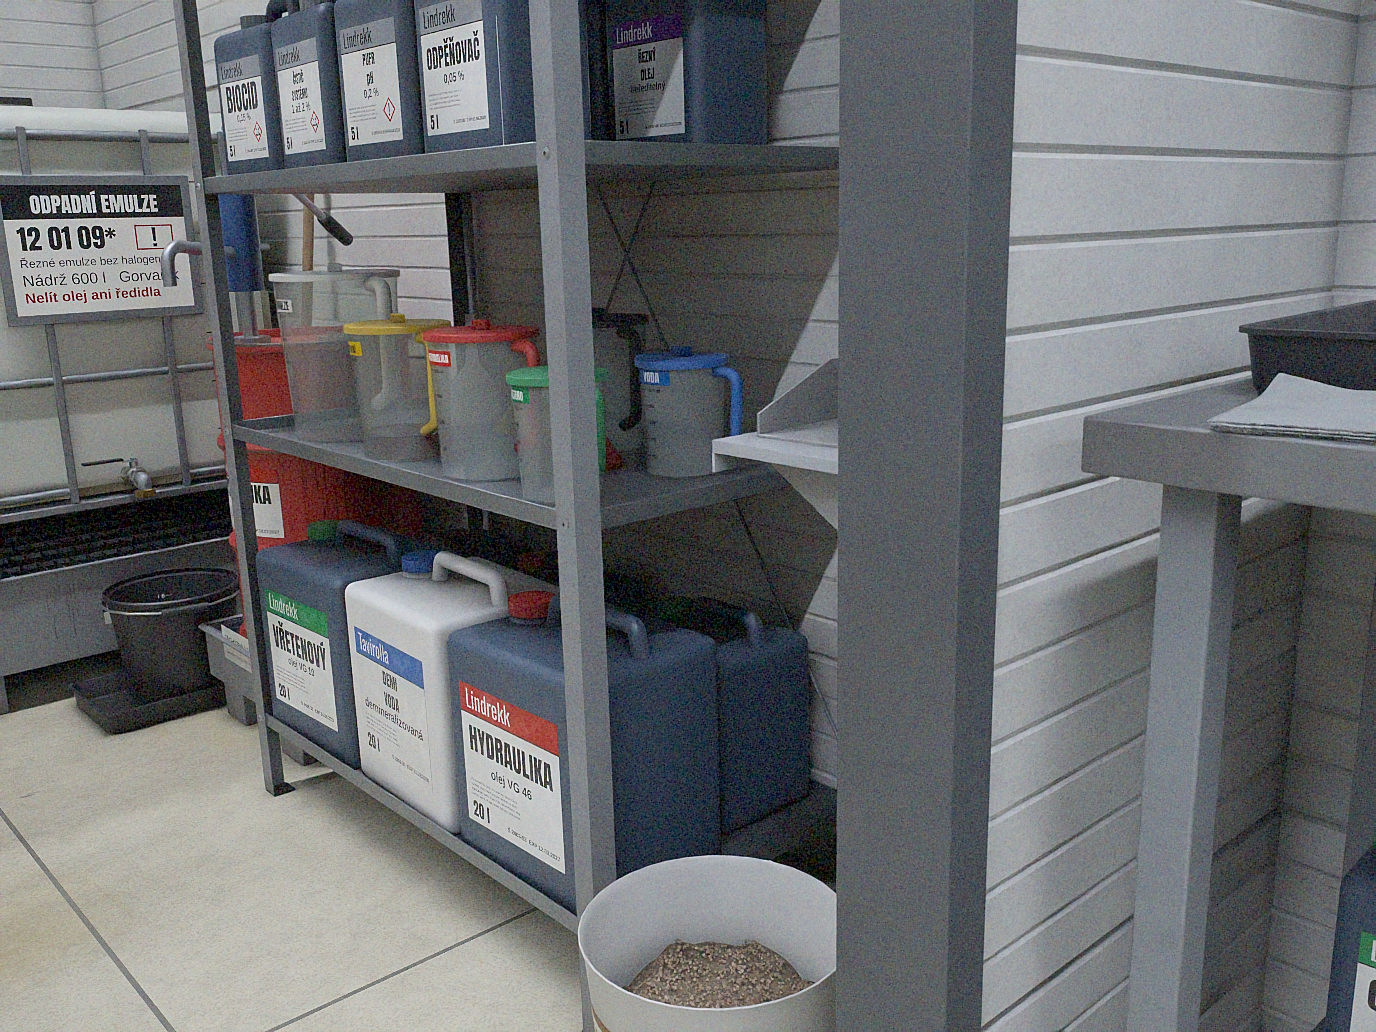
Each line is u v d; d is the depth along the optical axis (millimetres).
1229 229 1064
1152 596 1074
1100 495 986
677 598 1890
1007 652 931
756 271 1813
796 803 1851
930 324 839
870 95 842
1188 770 875
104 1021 1607
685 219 1907
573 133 1285
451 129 1471
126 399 2723
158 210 2671
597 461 1377
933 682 894
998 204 822
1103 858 1092
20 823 2155
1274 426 751
